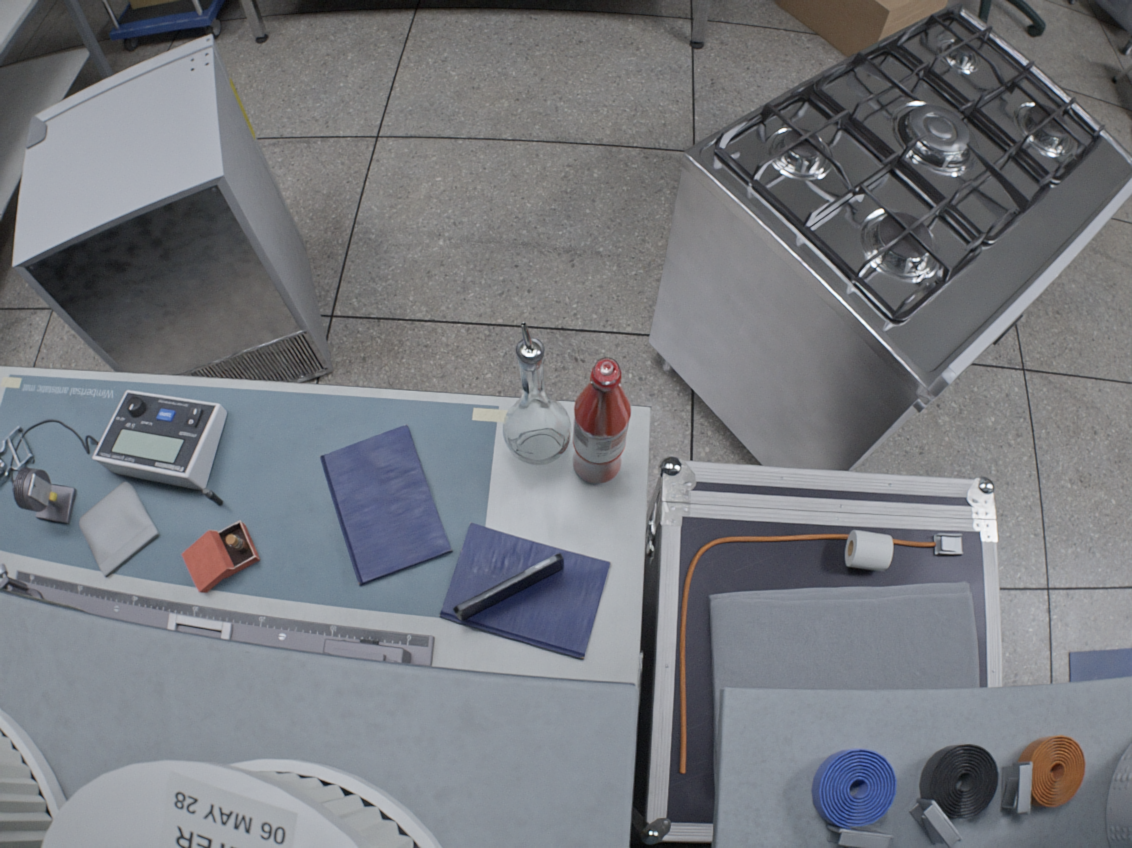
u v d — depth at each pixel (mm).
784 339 1489
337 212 2331
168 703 260
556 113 2484
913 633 1240
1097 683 681
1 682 257
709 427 2092
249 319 1765
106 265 1403
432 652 994
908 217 1297
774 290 1413
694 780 1167
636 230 2316
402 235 2300
